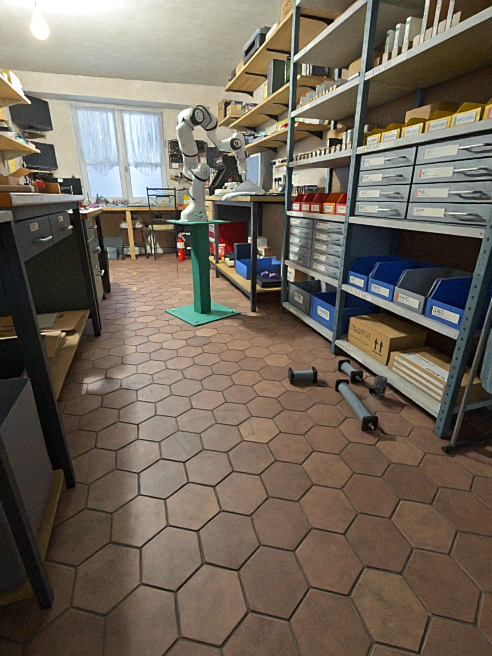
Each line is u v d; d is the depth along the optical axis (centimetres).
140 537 92.0
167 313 269.7
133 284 357.3
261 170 341.4
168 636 71.3
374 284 160.9
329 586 80.6
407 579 82.2
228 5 268.7
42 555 80.6
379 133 158.9
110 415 143.2
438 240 162.0
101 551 88.3
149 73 418.7
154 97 453.6
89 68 399.0
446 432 130.3
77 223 196.8
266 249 342.0
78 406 149.2
